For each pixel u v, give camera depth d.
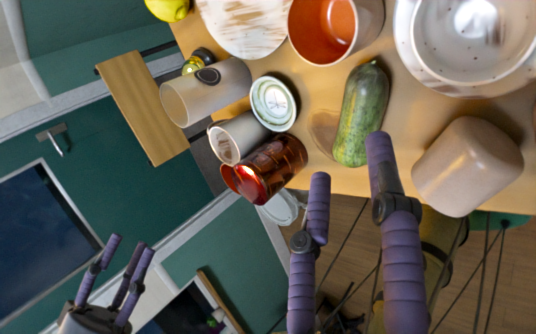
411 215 0.090
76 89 1.200
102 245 1.363
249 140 0.440
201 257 1.707
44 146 1.177
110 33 1.274
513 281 0.990
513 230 0.900
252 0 0.350
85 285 0.282
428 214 0.656
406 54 0.250
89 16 0.967
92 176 1.330
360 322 2.020
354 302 2.003
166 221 1.617
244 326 1.971
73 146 1.266
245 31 0.389
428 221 0.634
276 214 1.628
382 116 0.296
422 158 0.264
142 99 0.835
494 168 0.194
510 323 1.090
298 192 1.520
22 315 1.097
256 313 2.054
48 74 1.119
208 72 0.396
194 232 1.663
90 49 1.236
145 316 1.452
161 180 1.592
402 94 0.290
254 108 0.449
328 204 0.152
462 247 1.102
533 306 0.966
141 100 0.833
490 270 1.050
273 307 2.187
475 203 0.226
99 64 0.763
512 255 0.945
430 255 0.553
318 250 0.141
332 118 0.376
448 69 0.204
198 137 0.941
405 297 0.074
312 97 0.381
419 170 0.261
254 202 0.426
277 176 0.400
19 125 1.049
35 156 1.152
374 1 0.231
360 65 0.278
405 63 0.255
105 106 1.364
